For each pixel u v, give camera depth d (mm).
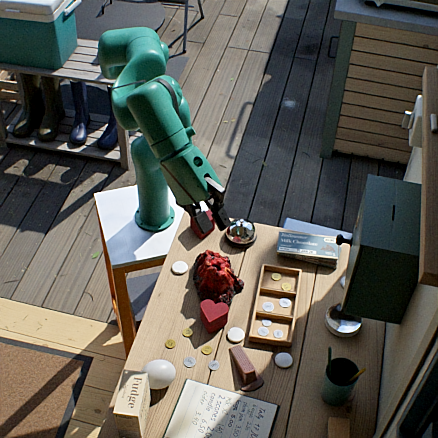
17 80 3308
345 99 2989
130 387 1252
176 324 1500
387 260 1184
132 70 1347
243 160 3252
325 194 3095
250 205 3036
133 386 1254
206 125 3441
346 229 2941
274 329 1487
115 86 1316
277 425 1328
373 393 1381
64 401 2319
